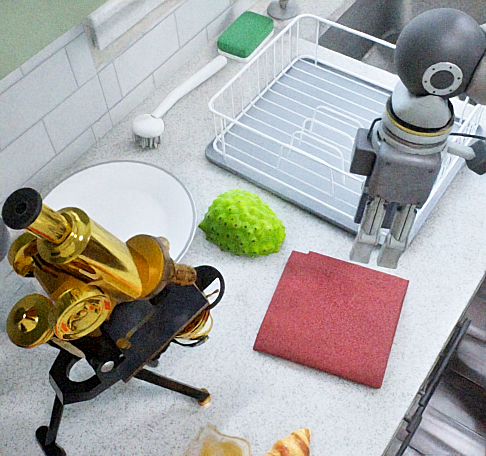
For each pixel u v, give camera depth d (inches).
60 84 36.64
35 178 38.43
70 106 38.15
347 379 31.10
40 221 19.29
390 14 59.16
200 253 36.00
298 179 37.83
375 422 29.77
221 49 46.13
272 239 35.27
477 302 73.54
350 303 32.79
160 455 29.28
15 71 33.48
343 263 34.76
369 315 32.33
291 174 39.17
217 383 31.27
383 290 33.16
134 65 41.42
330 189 38.31
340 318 32.29
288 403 30.50
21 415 30.73
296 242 36.17
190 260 35.74
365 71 44.77
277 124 41.86
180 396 30.95
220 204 35.75
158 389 31.22
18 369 32.19
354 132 41.11
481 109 38.26
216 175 39.50
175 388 29.16
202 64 46.02
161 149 41.06
